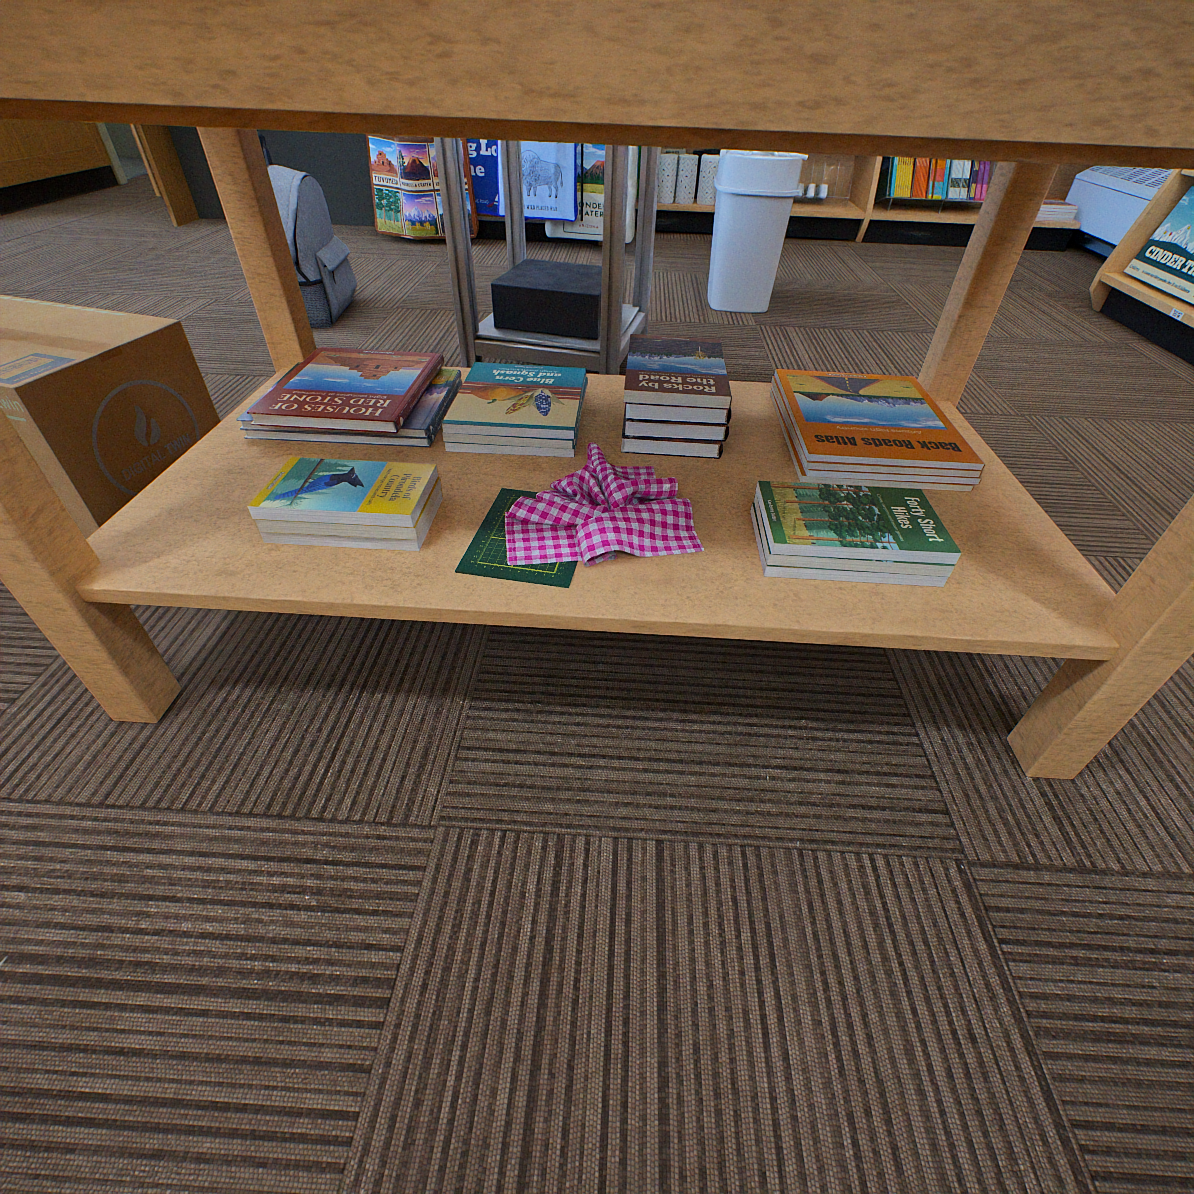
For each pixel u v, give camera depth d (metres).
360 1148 0.502
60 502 0.646
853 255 2.818
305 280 1.814
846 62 0.354
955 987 0.603
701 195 2.912
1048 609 0.688
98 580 0.677
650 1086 0.538
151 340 1.025
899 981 0.605
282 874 0.664
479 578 0.699
